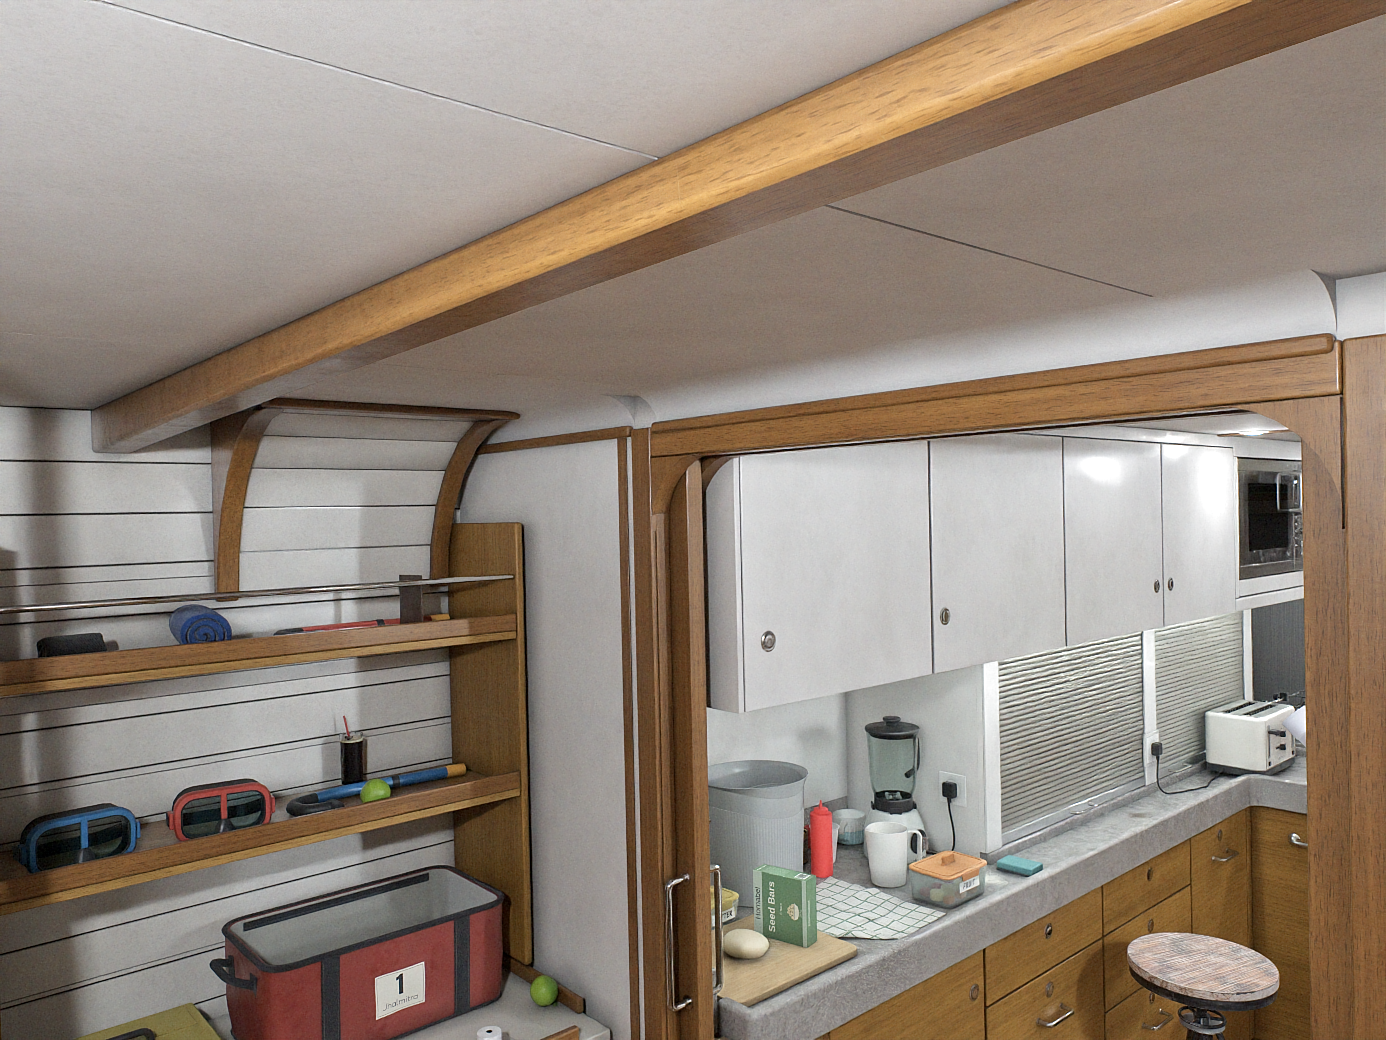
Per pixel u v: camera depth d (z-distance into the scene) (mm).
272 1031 1697
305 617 2054
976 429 1269
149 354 1239
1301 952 3225
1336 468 963
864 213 717
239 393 1203
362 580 2127
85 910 1794
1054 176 646
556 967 2027
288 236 742
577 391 1698
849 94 483
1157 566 2834
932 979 2164
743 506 1767
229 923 1879
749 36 447
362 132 547
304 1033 1717
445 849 2256
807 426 1471
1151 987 2380
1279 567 3453
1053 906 2468
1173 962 2433
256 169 601
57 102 500
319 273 855
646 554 1761
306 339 1015
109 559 1822
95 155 572
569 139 564
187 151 569
